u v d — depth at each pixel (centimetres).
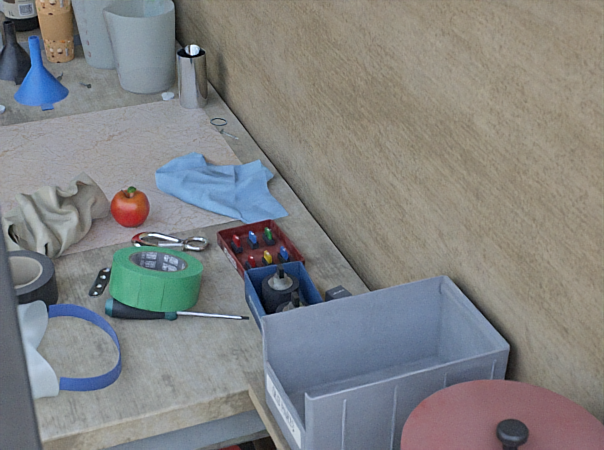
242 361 137.8
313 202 168.1
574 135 96.0
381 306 122.7
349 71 143.4
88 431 127.1
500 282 114.7
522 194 106.7
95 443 128.4
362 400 108.2
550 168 100.9
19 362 42.6
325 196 162.3
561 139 98.1
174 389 133.1
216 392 132.6
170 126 195.7
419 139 126.9
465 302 120.2
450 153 119.9
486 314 119.3
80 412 129.4
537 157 102.7
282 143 177.2
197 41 217.1
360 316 122.2
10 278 40.5
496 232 113.4
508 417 95.7
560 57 95.7
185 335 142.5
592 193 95.1
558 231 101.7
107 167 182.3
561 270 102.6
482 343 118.1
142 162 183.8
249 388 126.3
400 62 127.6
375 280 149.4
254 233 163.7
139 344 140.8
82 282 153.1
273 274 146.9
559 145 98.6
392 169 136.2
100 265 156.9
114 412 129.4
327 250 160.3
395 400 109.8
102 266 156.7
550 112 99.0
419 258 133.7
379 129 137.6
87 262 157.6
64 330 143.4
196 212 169.4
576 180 97.1
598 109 91.8
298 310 118.4
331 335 122.0
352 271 155.5
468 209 118.4
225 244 157.7
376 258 147.4
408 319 125.3
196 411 131.8
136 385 133.7
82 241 162.1
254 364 137.2
